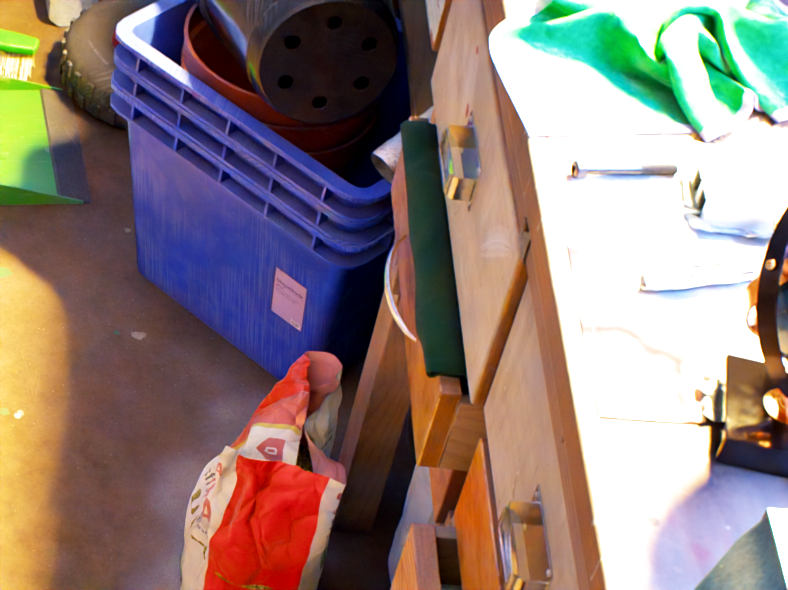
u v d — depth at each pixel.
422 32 2.233
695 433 1.153
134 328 2.426
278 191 2.157
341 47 2.044
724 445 1.126
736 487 1.126
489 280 1.440
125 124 2.669
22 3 2.888
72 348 2.391
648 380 1.179
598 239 1.268
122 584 2.142
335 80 2.069
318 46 2.040
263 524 1.944
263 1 2.044
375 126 2.365
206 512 1.973
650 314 1.221
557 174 1.312
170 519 2.214
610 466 1.128
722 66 1.385
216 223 2.295
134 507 2.221
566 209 1.287
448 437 1.539
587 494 1.116
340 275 2.176
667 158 1.336
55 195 2.566
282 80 2.099
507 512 1.277
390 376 2.039
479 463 1.458
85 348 2.393
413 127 1.713
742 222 1.283
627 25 1.380
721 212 1.278
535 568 1.260
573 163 1.305
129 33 2.226
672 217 1.292
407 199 1.660
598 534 1.091
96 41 2.700
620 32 1.384
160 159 2.309
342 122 2.198
